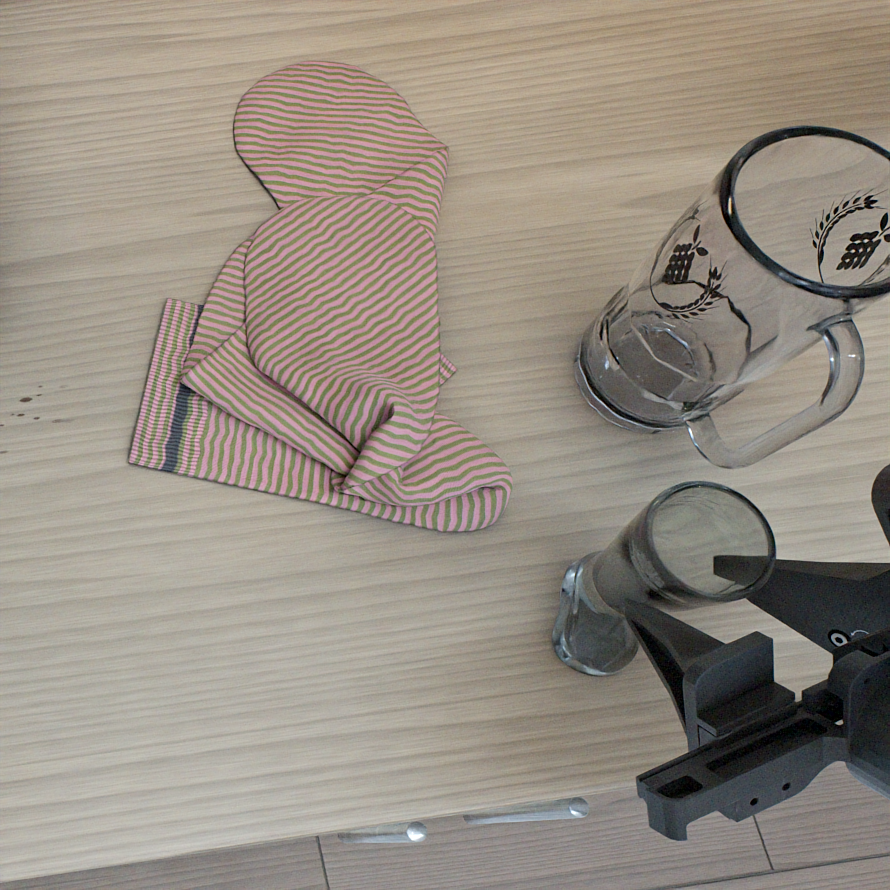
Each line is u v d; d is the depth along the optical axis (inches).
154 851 15.60
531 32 20.66
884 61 20.14
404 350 17.77
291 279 18.62
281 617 16.76
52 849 15.65
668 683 13.63
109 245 19.27
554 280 18.72
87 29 21.05
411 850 48.97
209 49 20.77
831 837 48.57
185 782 15.92
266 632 16.68
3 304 18.91
